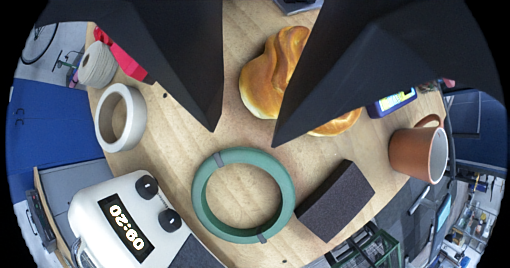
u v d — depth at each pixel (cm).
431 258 68.4
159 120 21.6
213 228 19.9
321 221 19.4
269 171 19.5
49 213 22.8
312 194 21.5
